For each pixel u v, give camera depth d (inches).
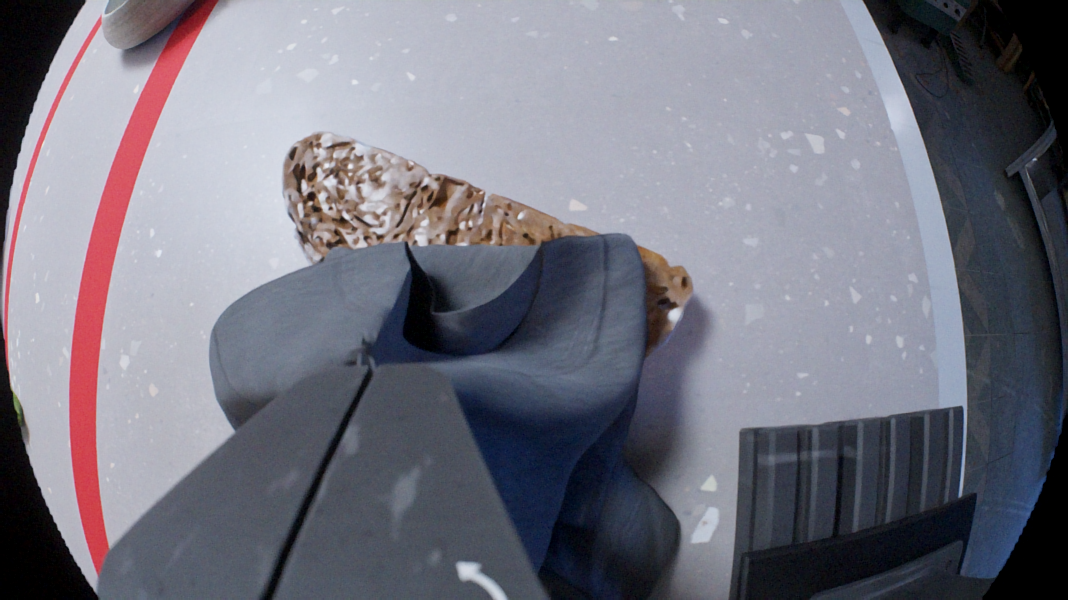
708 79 8.53
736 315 7.32
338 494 2.30
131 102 8.72
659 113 8.28
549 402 4.87
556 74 8.49
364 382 3.42
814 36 9.04
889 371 7.05
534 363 5.68
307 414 3.00
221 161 8.09
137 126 8.46
